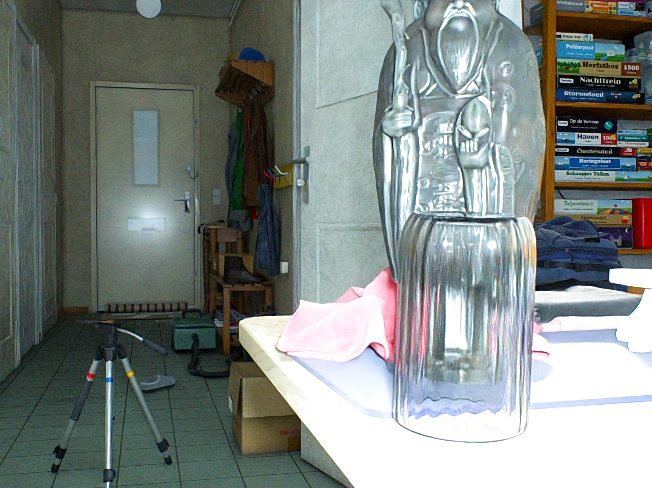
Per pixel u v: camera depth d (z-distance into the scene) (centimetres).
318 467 259.0
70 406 350.1
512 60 44.1
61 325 627.1
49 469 260.6
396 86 45.0
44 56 575.1
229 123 735.7
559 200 299.3
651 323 56.1
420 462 31.5
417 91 45.7
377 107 47.8
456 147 44.1
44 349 508.0
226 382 403.2
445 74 44.7
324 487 243.1
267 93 502.9
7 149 417.1
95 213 709.4
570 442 34.4
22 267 475.6
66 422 322.0
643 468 30.8
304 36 264.3
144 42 715.4
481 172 43.7
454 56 44.2
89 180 707.9
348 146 237.5
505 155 43.7
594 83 299.3
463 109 44.2
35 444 290.0
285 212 452.6
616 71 301.1
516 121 43.8
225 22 731.9
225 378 413.6
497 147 43.6
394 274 47.1
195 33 725.8
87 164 707.1
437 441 34.5
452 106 44.8
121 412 339.1
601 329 68.1
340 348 55.1
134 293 721.3
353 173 234.9
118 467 262.8
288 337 57.1
